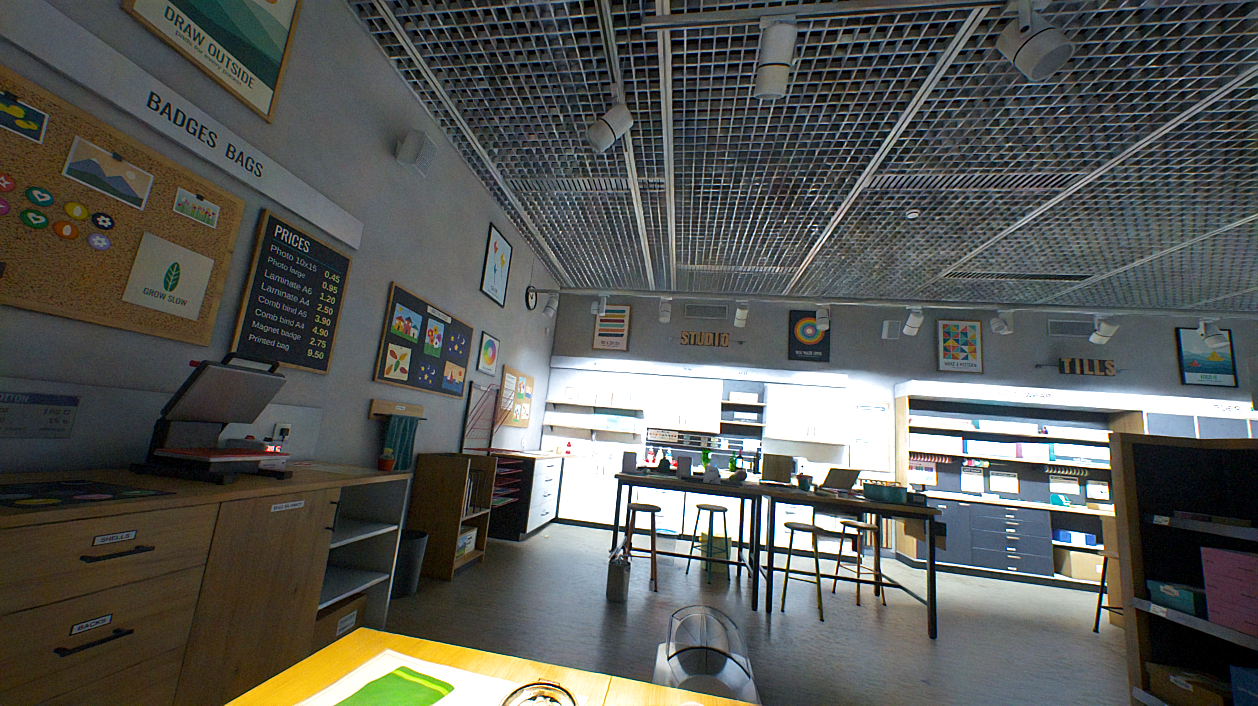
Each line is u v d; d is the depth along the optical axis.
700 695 0.484
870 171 3.292
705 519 5.095
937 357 5.555
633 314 6.332
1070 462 4.879
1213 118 2.566
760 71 1.497
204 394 1.514
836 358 5.766
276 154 2.041
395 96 2.795
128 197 1.504
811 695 2.065
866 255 4.687
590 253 5.279
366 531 2.016
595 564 3.842
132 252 1.527
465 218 3.750
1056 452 4.914
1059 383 5.294
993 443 5.042
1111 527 3.621
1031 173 3.157
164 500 1.160
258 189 1.940
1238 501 1.442
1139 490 1.522
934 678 2.349
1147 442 1.542
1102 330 3.798
